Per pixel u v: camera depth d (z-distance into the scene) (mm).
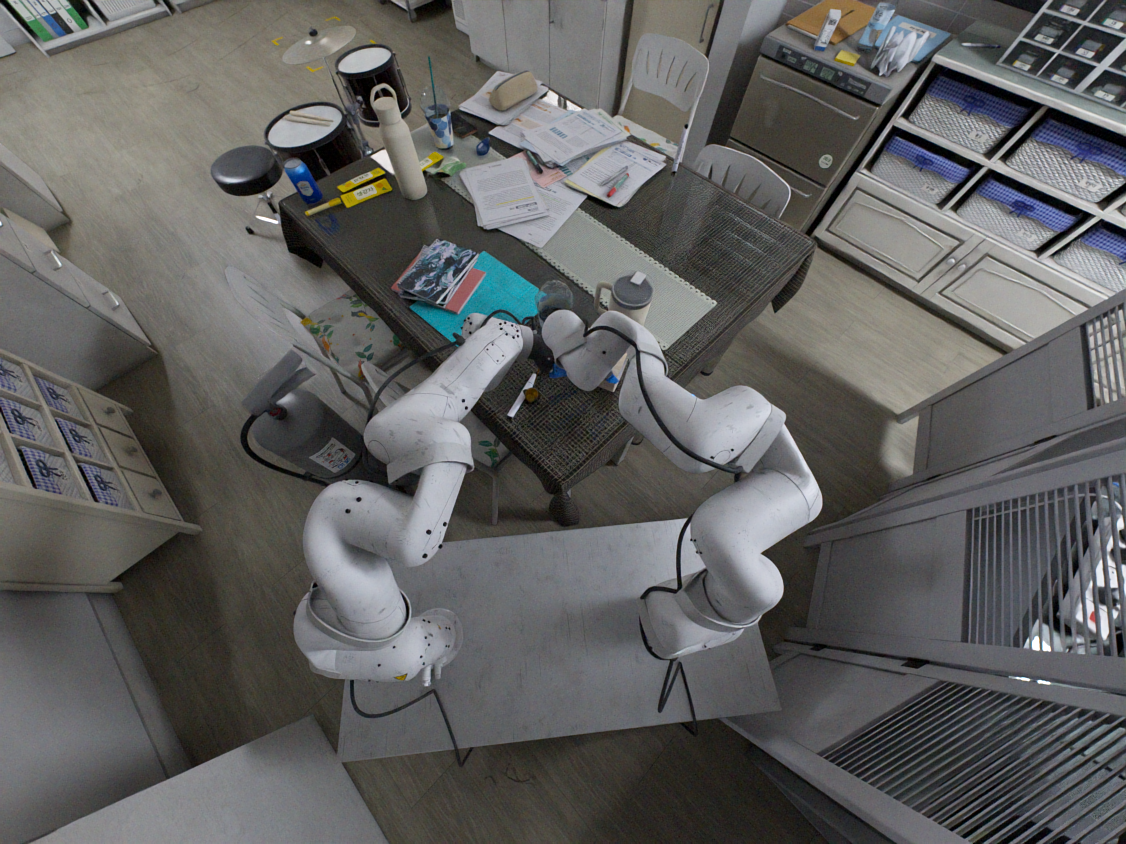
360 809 1203
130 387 1876
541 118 1517
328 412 1184
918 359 1922
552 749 1302
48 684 1140
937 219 1770
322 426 1147
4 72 3028
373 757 829
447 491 508
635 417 541
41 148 2637
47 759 1021
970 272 1805
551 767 1283
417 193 1312
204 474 1697
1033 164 1497
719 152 1377
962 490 986
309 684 1380
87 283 1804
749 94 1822
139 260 2214
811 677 1072
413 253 1236
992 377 1389
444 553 997
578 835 1215
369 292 1167
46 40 3097
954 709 717
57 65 3066
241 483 1680
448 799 1251
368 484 531
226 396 1854
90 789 1048
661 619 576
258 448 1745
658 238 1259
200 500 1650
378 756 829
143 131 2710
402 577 974
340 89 2912
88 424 1506
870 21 1514
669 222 1288
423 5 3447
